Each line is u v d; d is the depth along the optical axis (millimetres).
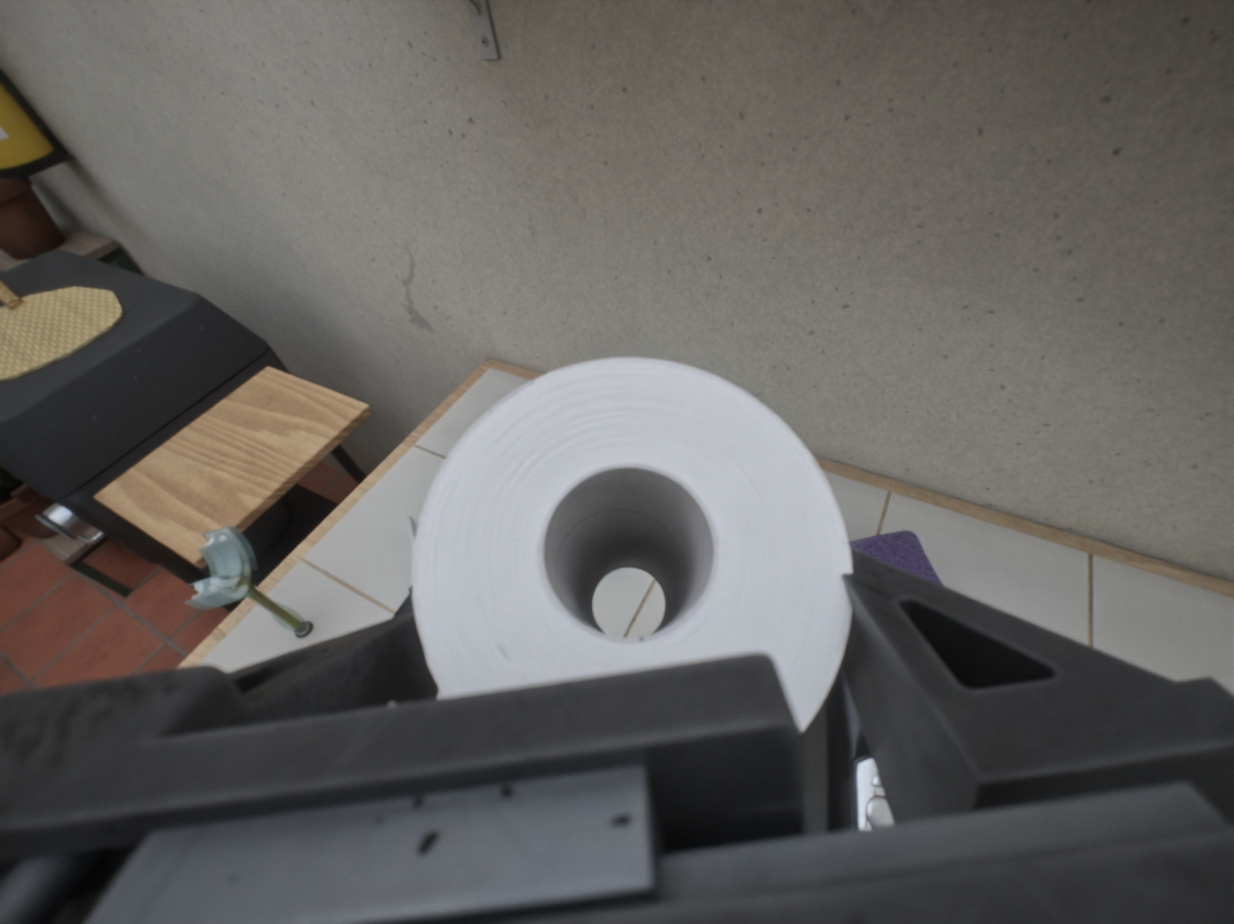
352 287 916
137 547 812
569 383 102
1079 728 59
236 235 977
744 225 505
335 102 635
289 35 596
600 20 437
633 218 557
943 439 571
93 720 51
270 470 735
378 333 988
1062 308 428
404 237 754
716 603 89
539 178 576
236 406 833
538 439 98
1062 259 404
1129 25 306
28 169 992
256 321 1217
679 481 95
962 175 396
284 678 68
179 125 816
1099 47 318
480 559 91
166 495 723
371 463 1561
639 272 603
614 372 103
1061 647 69
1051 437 511
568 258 638
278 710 62
